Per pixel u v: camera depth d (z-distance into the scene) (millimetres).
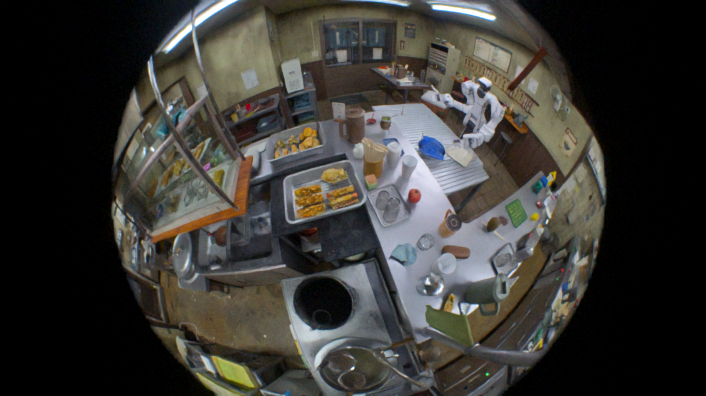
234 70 1278
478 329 967
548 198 723
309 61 2588
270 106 1734
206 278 796
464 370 500
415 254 642
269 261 803
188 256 760
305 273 1188
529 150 1583
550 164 1166
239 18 652
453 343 262
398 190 836
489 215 754
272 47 1374
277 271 922
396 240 717
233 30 766
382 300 819
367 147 772
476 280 568
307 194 765
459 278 590
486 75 1825
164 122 194
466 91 1244
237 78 1399
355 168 951
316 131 1089
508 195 1921
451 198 1934
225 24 600
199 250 795
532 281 1070
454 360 793
